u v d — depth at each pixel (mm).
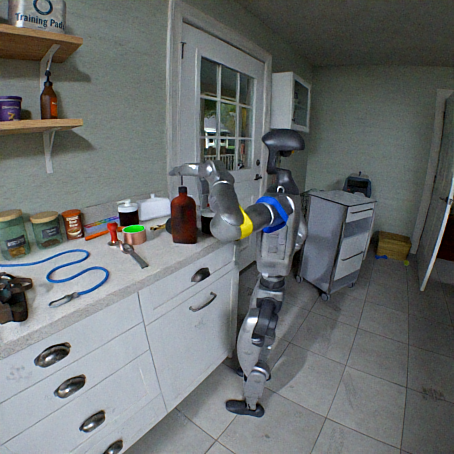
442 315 1583
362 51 2152
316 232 1928
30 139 751
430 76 2113
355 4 1320
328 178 3261
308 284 2173
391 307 1767
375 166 2825
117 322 624
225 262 1052
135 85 1071
